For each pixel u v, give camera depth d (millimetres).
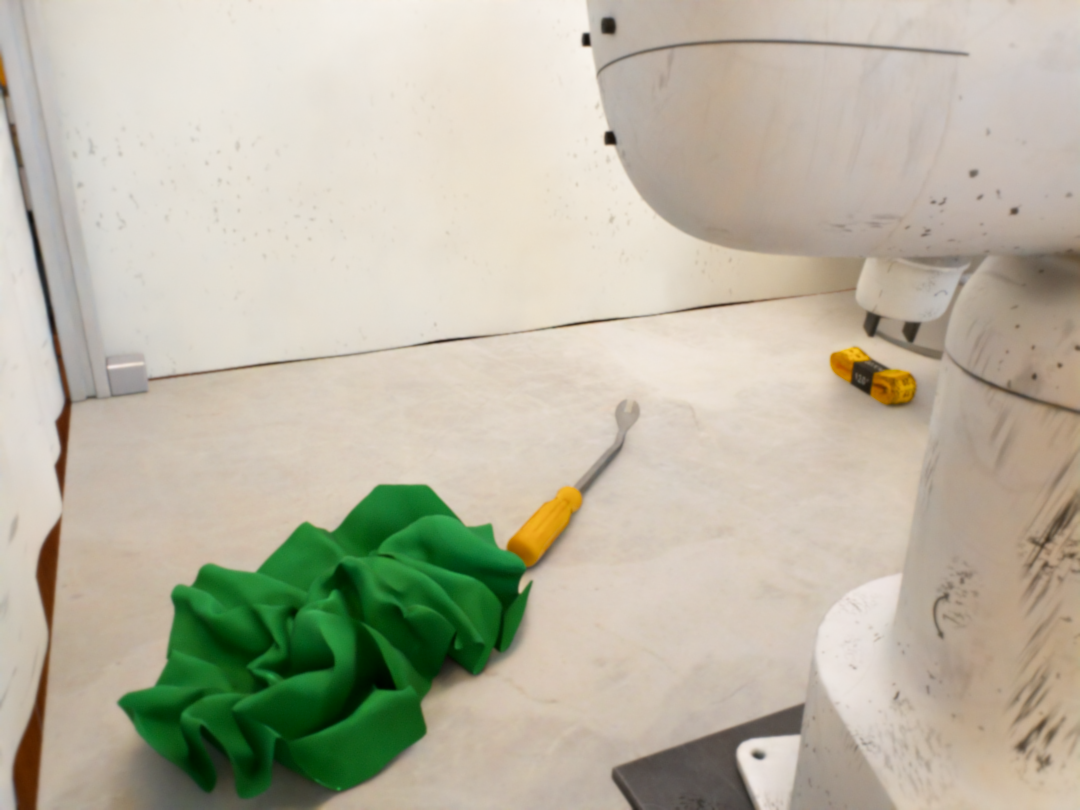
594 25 187
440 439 690
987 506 222
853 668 272
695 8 159
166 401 757
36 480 546
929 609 246
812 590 506
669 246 978
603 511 588
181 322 803
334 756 368
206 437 691
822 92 159
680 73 165
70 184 698
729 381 808
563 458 660
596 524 572
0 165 593
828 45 156
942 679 244
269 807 362
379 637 394
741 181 172
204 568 467
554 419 727
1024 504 214
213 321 814
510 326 932
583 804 365
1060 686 221
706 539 556
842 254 195
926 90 159
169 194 764
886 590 310
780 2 154
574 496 575
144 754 388
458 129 845
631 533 562
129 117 733
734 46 158
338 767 369
